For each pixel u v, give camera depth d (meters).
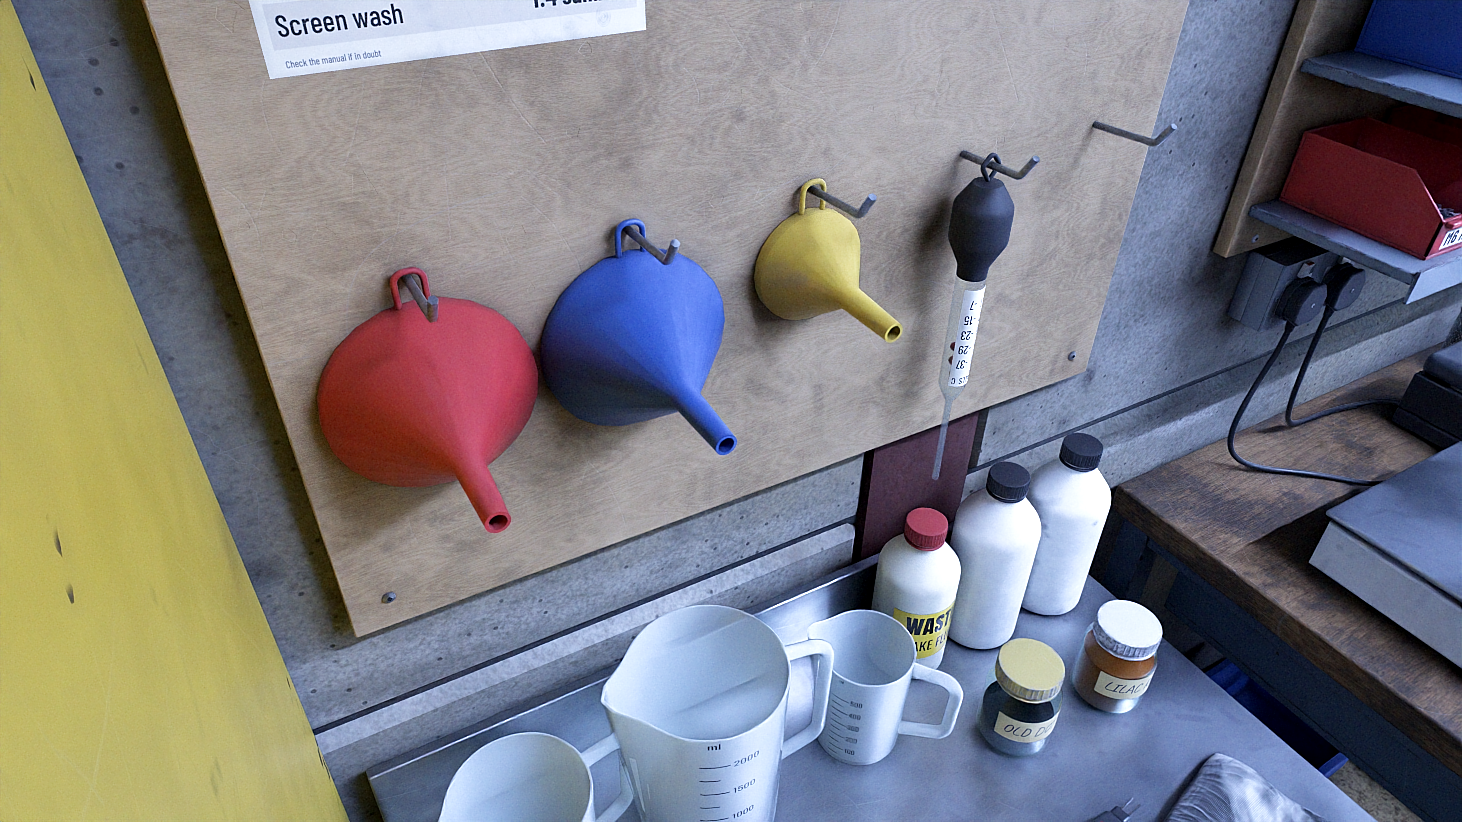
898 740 0.932
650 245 0.597
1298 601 1.033
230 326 0.556
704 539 0.870
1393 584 0.982
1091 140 0.811
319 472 0.611
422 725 0.815
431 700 0.812
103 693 0.233
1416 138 0.954
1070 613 1.068
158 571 0.345
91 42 0.453
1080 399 1.065
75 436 0.286
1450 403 1.221
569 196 0.596
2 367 0.235
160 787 0.257
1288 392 1.327
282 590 0.671
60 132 0.440
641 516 0.781
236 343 0.563
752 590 0.948
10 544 0.201
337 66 0.491
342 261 0.546
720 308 0.682
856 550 1.017
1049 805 0.878
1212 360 1.169
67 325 0.324
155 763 0.260
